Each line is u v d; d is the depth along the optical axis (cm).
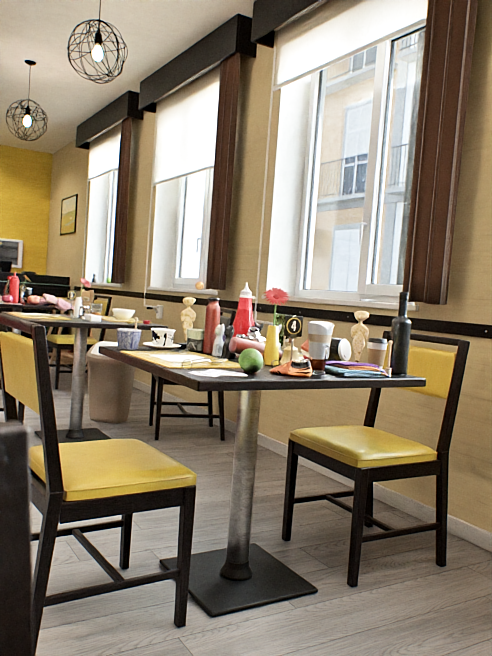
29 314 369.9
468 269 266.0
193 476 176.0
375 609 196.2
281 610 191.2
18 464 45.4
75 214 792.1
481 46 264.1
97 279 760.5
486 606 203.6
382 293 339.4
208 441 400.4
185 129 512.0
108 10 424.1
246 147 431.1
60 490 153.4
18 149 892.4
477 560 240.7
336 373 184.0
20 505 45.2
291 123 401.7
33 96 636.5
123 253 609.7
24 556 45.2
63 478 161.5
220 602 189.8
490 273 256.4
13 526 44.7
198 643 170.0
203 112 484.4
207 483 312.5
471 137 267.0
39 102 656.5
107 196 758.1
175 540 238.7
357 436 235.8
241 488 205.0
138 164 610.3
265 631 178.6
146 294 577.4
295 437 238.8
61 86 597.1
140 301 593.4
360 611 194.2
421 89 278.8
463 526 261.8
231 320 399.2
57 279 780.9
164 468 175.0
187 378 156.8
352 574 209.4
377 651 172.5
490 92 259.4
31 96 637.0
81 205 777.1
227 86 431.4
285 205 404.8
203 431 428.0
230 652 166.9
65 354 675.9
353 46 332.0
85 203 762.3
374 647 174.4
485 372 256.9
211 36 446.0
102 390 429.9
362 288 353.5
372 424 262.4
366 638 178.8
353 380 177.4
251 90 427.8
